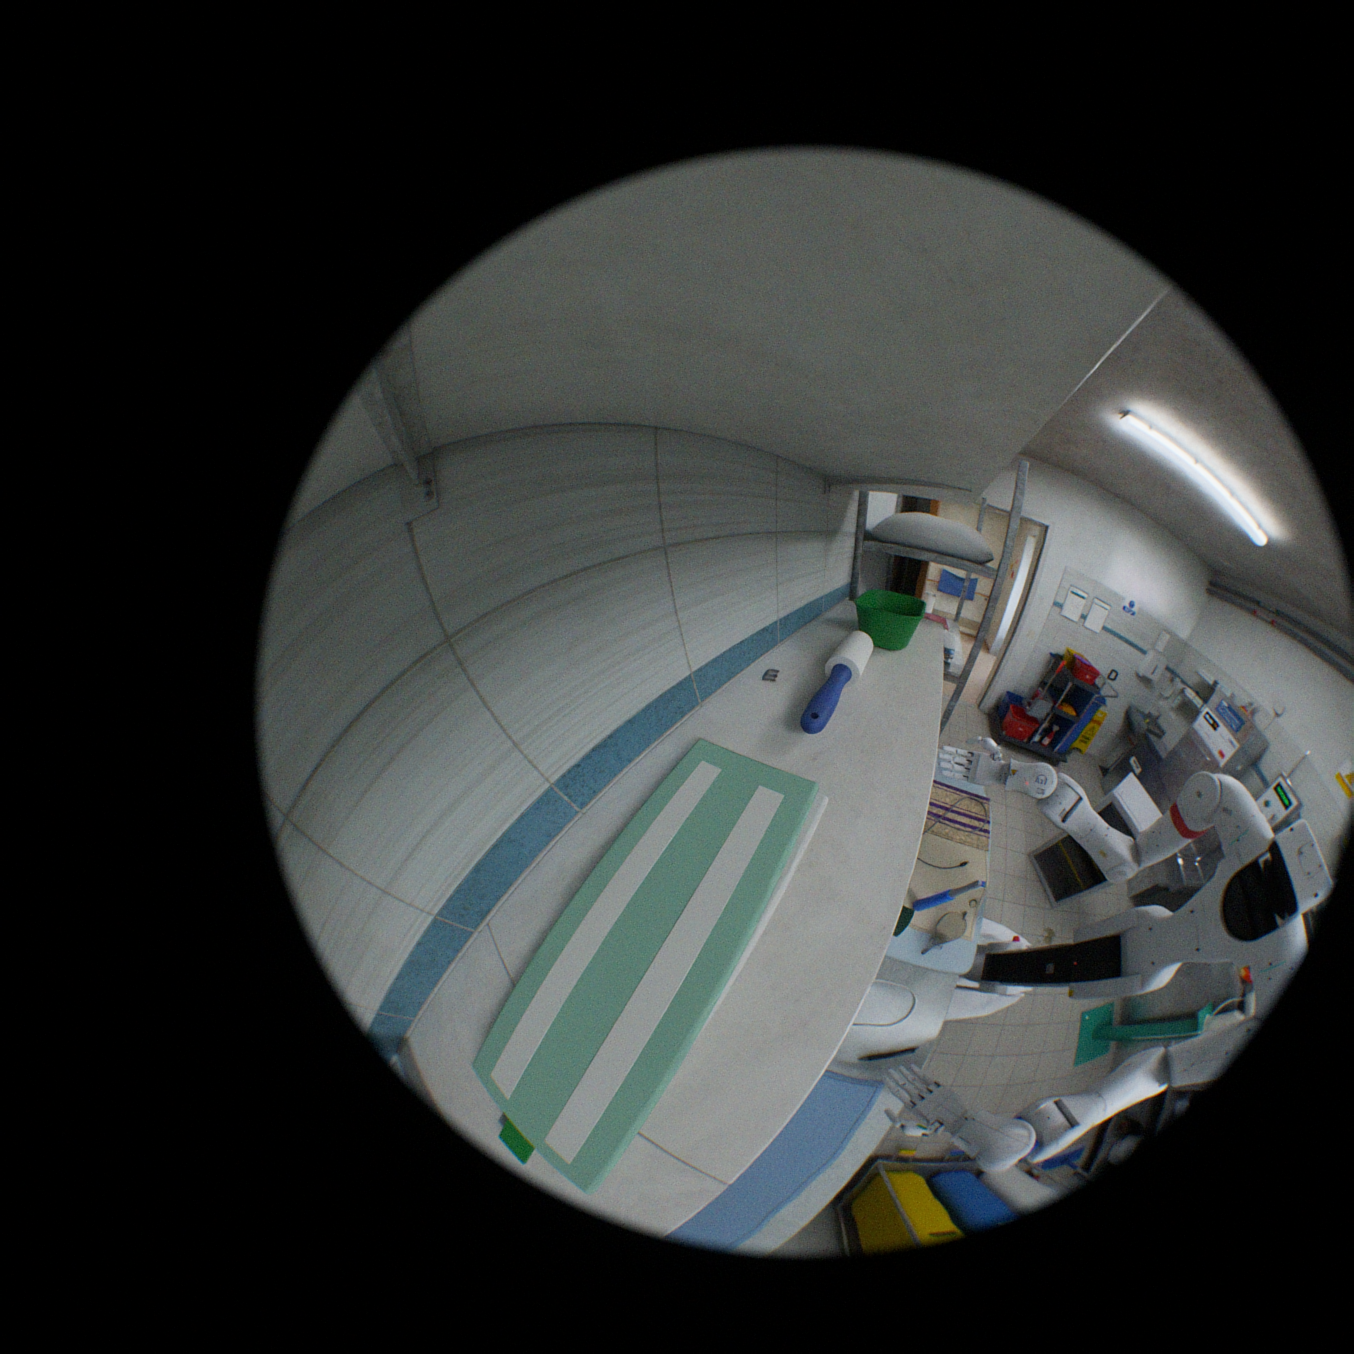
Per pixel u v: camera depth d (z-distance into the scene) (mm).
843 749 268
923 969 339
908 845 183
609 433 86
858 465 280
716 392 83
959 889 287
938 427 116
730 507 235
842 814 208
